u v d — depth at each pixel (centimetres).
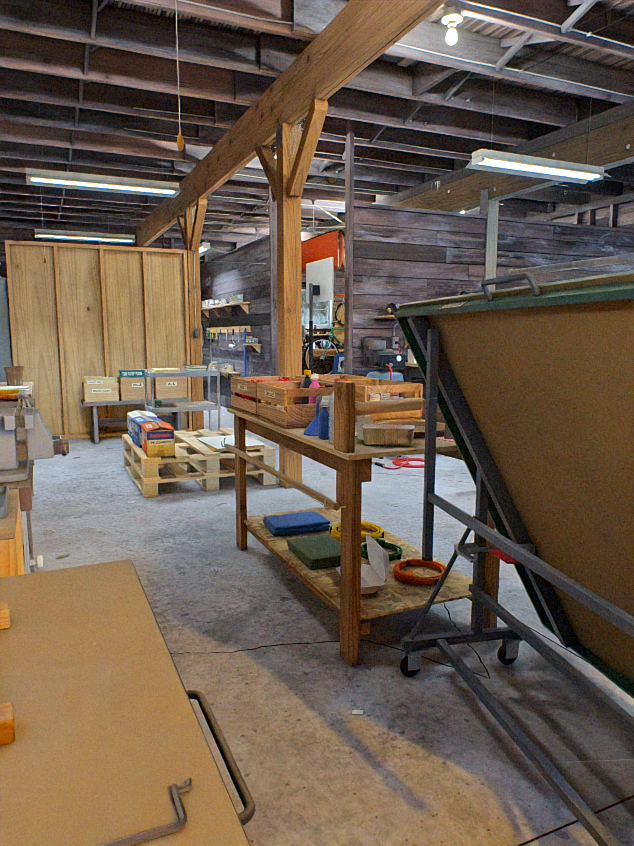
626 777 164.5
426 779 163.8
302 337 468.3
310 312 751.1
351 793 158.8
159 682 52.6
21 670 54.5
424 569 265.7
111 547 343.3
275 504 430.2
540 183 581.9
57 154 661.3
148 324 720.7
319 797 157.5
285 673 215.2
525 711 193.4
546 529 191.8
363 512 410.7
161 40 408.0
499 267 668.4
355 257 596.9
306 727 185.6
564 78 465.4
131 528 377.0
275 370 798.4
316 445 227.9
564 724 186.9
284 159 439.9
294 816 151.3
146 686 52.0
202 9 358.6
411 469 542.0
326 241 790.8
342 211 930.3
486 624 245.8
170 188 533.1
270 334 793.9
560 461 158.8
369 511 413.0
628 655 184.4
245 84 488.7
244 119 519.0
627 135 494.9
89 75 447.4
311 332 753.9
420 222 621.2
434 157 705.6
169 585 291.0
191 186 701.3
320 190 847.2
